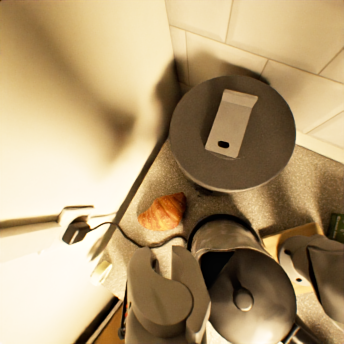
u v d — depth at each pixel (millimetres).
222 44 283
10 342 325
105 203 410
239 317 206
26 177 201
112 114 283
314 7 187
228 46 281
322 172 425
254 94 273
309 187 423
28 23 140
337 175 420
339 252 274
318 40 213
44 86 172
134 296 140
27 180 204
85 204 336
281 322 201
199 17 261
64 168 246
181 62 372
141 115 367
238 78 281
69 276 420
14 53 141
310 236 392
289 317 202
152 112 405
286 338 201
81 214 323
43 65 163
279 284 208
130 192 521
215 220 400
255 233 402
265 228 421
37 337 422
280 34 228
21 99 160
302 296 389
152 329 121
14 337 331
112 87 255
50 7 148
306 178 427
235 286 212
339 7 175
